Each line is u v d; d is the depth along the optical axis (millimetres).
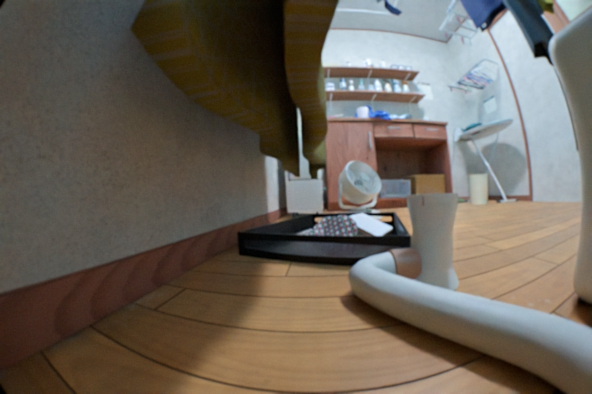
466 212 980
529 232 345
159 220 278
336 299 235
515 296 136
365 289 201
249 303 230
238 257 438
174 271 290
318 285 283
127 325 140
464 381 71
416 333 143
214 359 125
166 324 162
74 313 99
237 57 189
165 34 74
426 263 221
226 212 543
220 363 121
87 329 106
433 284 205
